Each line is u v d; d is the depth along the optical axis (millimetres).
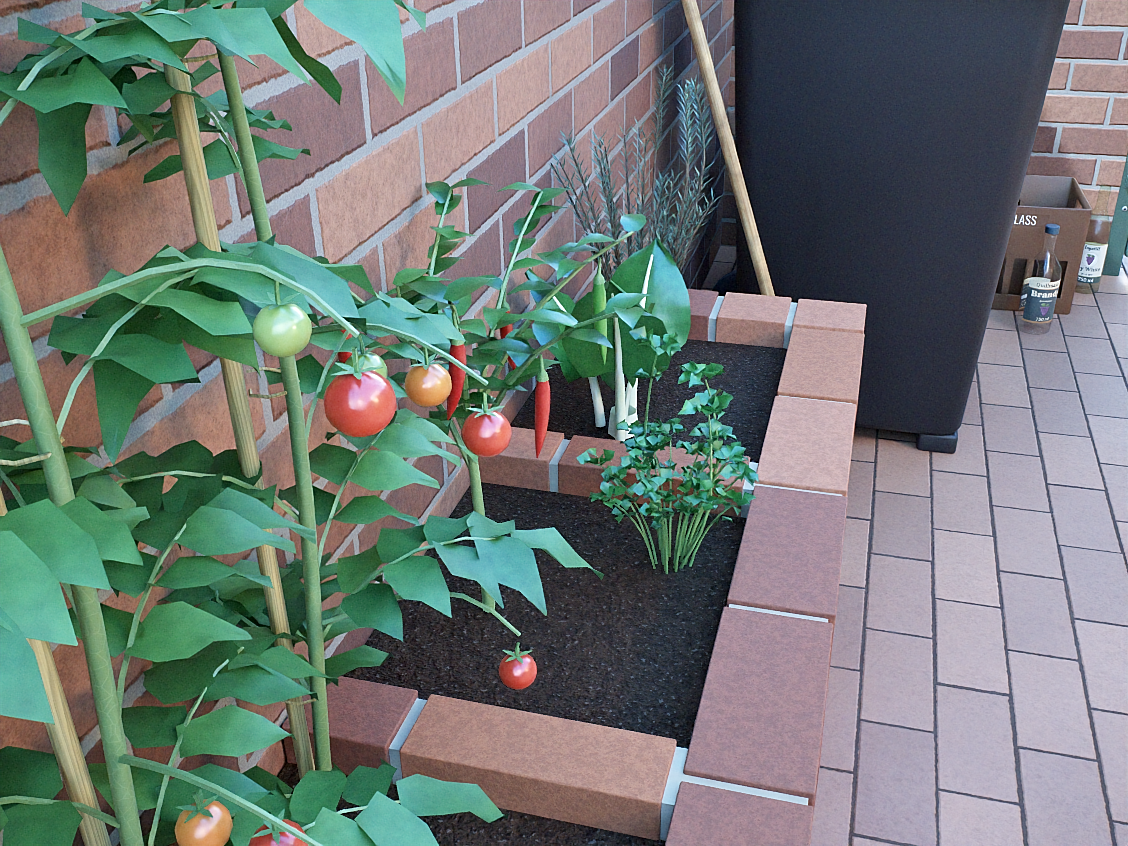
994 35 1915
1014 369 2714
